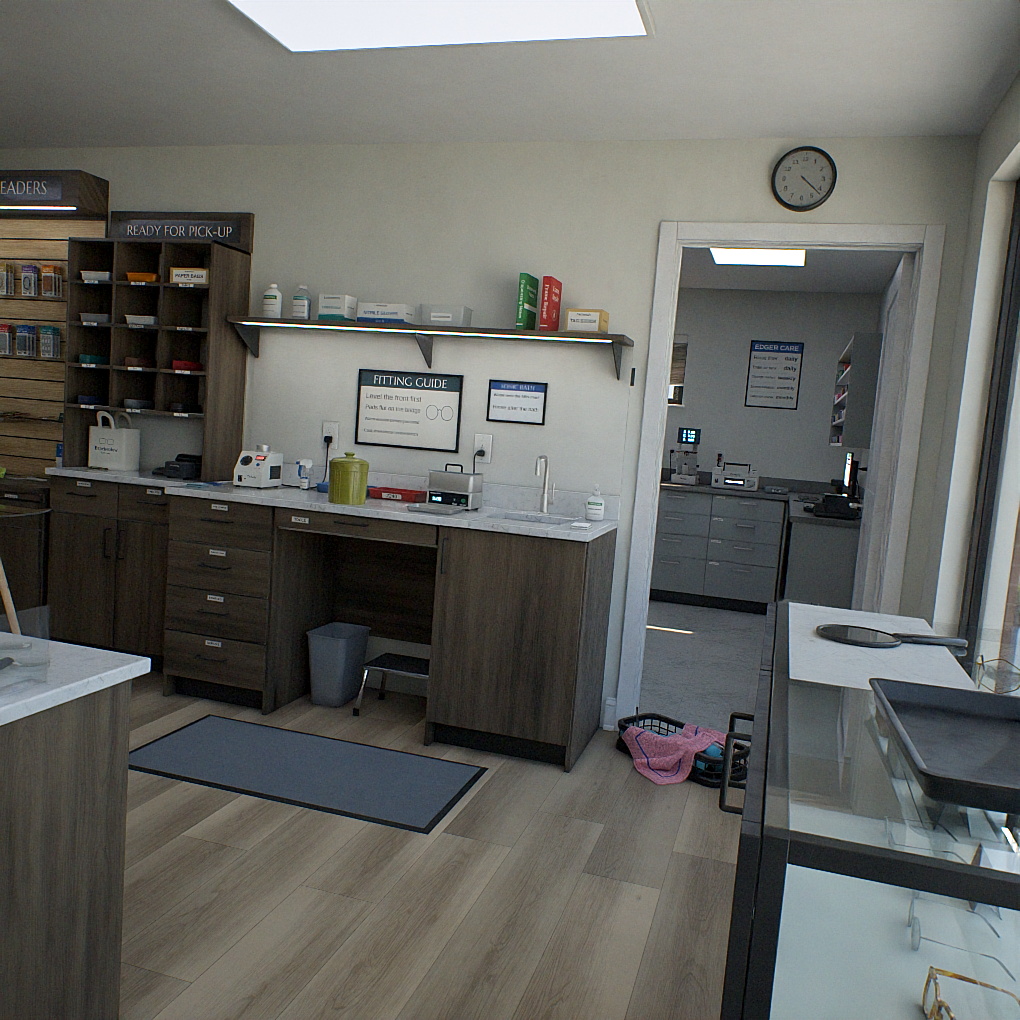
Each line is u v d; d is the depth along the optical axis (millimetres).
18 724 1513
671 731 3769
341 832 2768
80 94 3685
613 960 2211
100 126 4110
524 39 2761
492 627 3411
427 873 2561
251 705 3837
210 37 3000
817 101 3145
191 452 4423
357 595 4199
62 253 4551
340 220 4119
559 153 3806
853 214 3493
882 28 2564
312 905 2350
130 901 2303
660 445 3817
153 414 4471
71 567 4233
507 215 3891
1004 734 1076
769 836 775
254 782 3071
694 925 2397
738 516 6709
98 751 1705
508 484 3965
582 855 2741
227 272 4087
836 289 6854
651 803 3166
